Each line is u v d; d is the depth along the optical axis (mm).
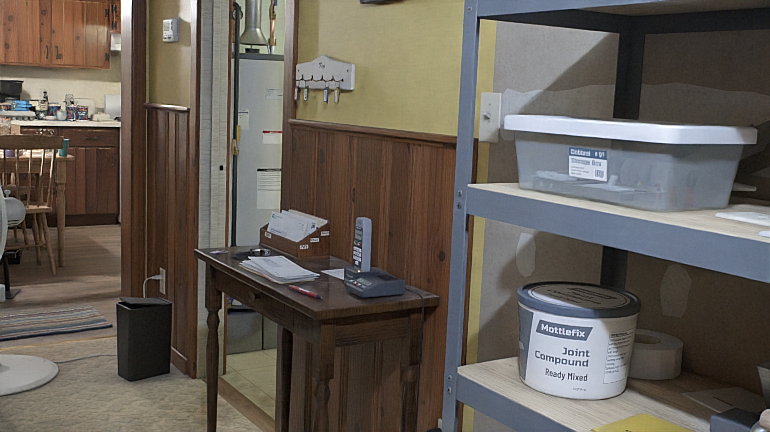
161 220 3974
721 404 1343
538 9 1247
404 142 2242
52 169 5401
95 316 4572
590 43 1698
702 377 1480
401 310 2115
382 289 2082
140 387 3571
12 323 4393
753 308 1415
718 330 1474
